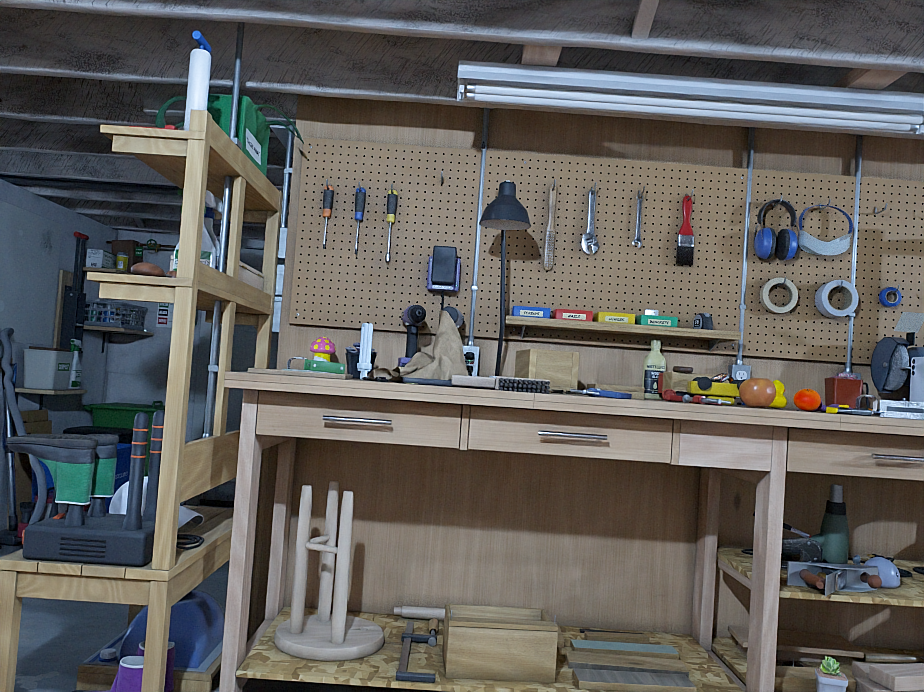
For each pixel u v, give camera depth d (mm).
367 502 2525
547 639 2019
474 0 1832
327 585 2282
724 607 2519
